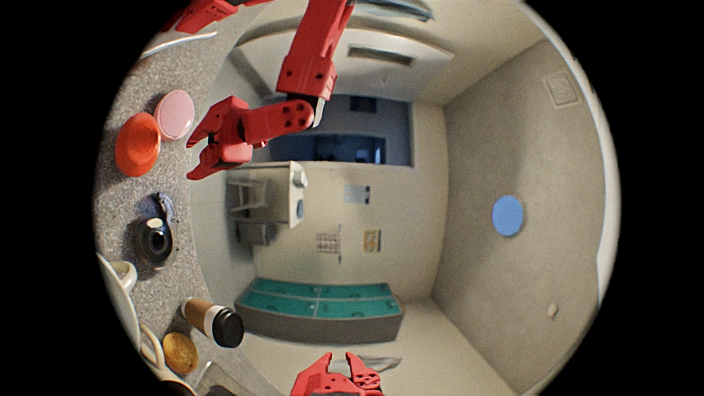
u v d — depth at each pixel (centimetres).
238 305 103.3
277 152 236.7
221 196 106.9
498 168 100.2
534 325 30.0
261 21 38.2
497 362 40.8
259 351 83.3
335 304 136.8
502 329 60.2
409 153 299.4
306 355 96.1
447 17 34.4
